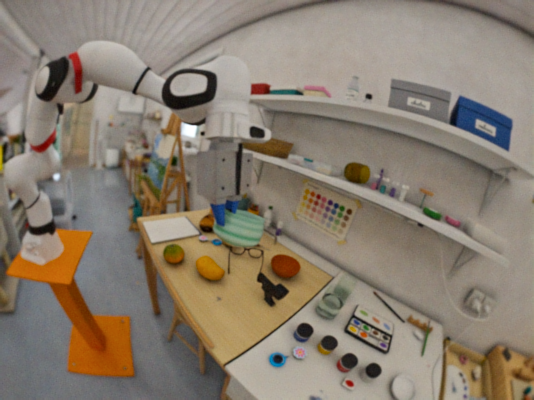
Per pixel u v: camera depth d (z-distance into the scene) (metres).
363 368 0.338
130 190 2.553
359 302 0.613
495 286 0.313
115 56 0.230
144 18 0.919
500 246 0.251
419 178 0.580
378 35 0.566
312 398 0.260
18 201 0.775
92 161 3.318
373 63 0.626
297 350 0.387
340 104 0.562
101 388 0.363
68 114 2.823
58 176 1.118
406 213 0.454
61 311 0.604
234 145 0.338
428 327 0.440
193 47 1.679
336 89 0.775
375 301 0.624
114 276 1.151
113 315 0.844
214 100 0.307
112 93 3.056
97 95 2.780
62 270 0.357
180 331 0.967
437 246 0.534
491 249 0.275
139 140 3.096
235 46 1.255
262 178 1.153
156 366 0.670
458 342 0.384
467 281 0.422
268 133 0.344
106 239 1.500
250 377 0.302
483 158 0.327
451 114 0.405
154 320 0.967
